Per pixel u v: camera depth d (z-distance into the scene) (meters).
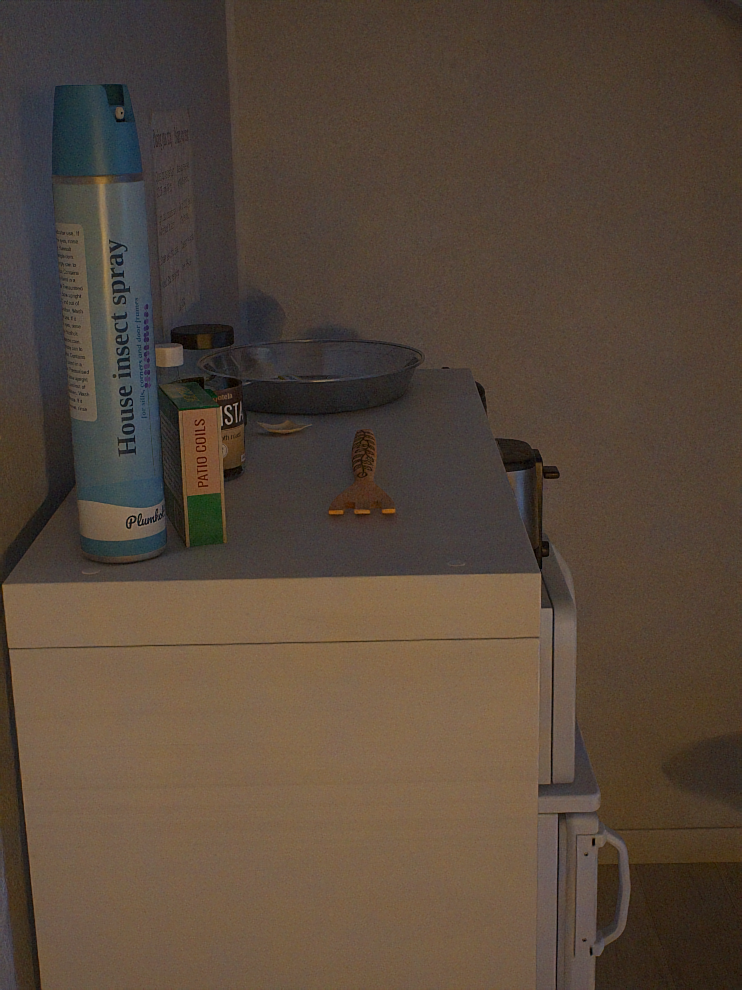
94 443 1.075
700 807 3.520
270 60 3.055
